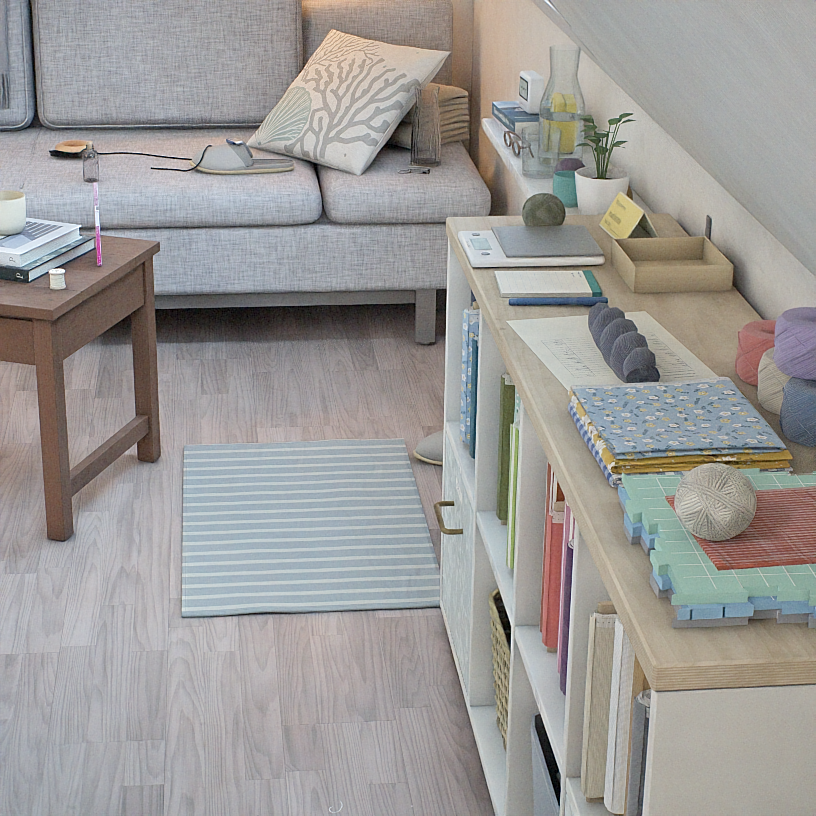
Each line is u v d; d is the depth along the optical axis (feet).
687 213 9.939
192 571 11.509
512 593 8.462
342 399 14.347
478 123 17.501
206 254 14.933
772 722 5.608
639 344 7.648
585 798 6.920
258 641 10.735
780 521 6.138
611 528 6.362
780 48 3.314
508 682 8.997
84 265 12.107
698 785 5.666
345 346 15.482
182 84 16.421
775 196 6.325
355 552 11.787
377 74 15.558
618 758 6.676
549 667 7.833
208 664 10.478
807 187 4.949
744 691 5.554
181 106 16.481
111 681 10.285
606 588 6.126
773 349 7.449
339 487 12.721
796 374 7.118
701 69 5.145
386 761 9.567
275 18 16.384
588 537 6.400
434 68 15.547
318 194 14.924
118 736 9.755
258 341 15.567
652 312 8.545
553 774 8.383
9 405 14.128
